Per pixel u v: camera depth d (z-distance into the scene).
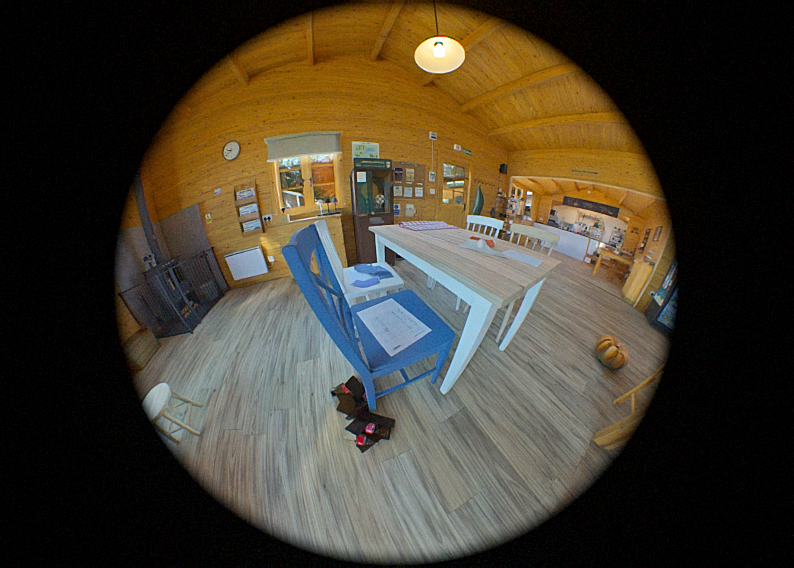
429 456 0.427
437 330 0.592
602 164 0.914
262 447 0.351
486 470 0.322
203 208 1.074
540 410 0.486
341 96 1.204
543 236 0.845
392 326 0.620
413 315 0.680
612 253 1.528
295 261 0.212
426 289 1.737
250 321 1.164
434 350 0.555
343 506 0.220
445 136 2.036
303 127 1.268
